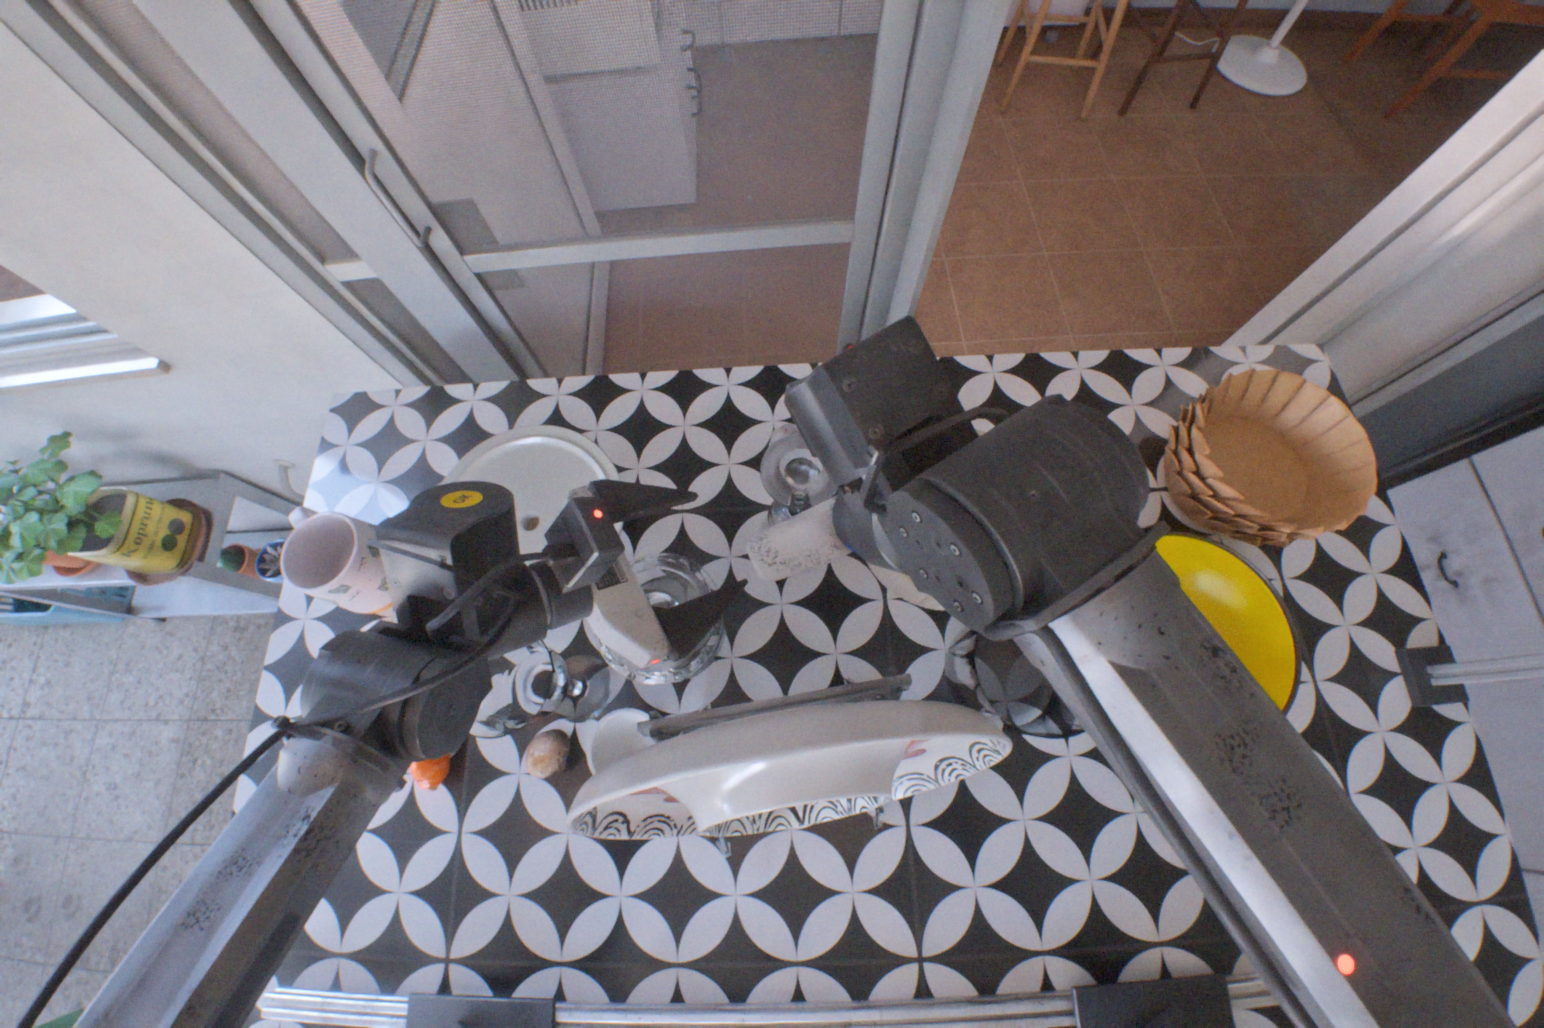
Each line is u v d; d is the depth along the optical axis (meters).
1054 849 0.505
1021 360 0.690
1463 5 2.005
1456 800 0.494
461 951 0.498
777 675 0.573
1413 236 0.879
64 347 0.770
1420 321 0.907
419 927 0.506
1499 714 1.034
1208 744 0.155
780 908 0.500
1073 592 0.159
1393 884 0.141
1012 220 1.815
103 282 0.630
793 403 0.259
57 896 1.227
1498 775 1.032
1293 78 1.984
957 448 0.232
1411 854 0.482
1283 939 0.143
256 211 0.584
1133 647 0.160
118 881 1.238
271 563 1.332
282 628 0.615
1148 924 0.479
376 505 0.663
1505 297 0.776
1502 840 0.478
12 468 1.060
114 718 1.379
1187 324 1.644
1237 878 0.148
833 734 0.262
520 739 0.562
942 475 0.181
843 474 0.256
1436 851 0.481
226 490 1.126
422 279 0.677
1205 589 0.548
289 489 1.119
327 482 0.678
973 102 0.437
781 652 0.581
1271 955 0.149
